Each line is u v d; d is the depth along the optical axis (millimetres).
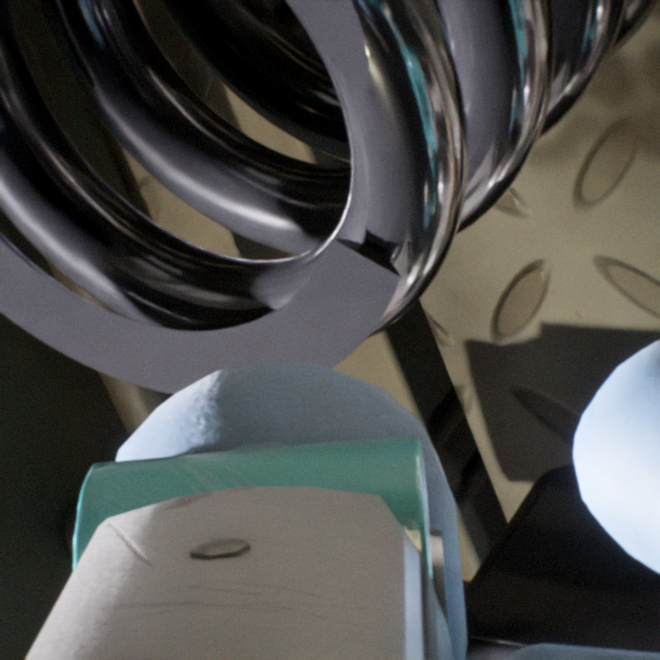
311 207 262
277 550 64
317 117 288
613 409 125
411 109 201
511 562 347
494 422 392
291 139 374
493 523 427
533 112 231
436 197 210
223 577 62
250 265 245
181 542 67
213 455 80
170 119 273
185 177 273
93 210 256
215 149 272
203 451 83
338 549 65
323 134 289
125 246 253
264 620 57
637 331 358
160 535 68
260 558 64
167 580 62
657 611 324
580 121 336
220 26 292
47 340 253
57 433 381
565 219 351
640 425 122
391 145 204
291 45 293
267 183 268
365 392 86
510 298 370
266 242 271
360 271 216
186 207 401
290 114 291
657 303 352
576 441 129
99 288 256
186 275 249
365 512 70
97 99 276
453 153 208
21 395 373
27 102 256
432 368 409
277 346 231
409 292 223
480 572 348
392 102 201
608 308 359
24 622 373
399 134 203
